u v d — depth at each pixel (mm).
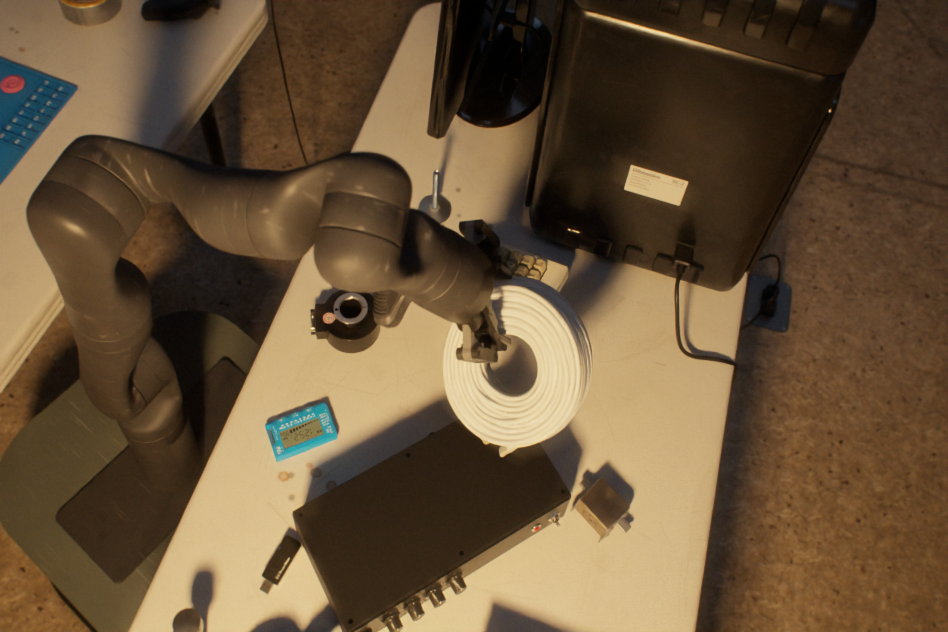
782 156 1097
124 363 1113
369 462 1196
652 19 1005
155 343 1248
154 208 2140
